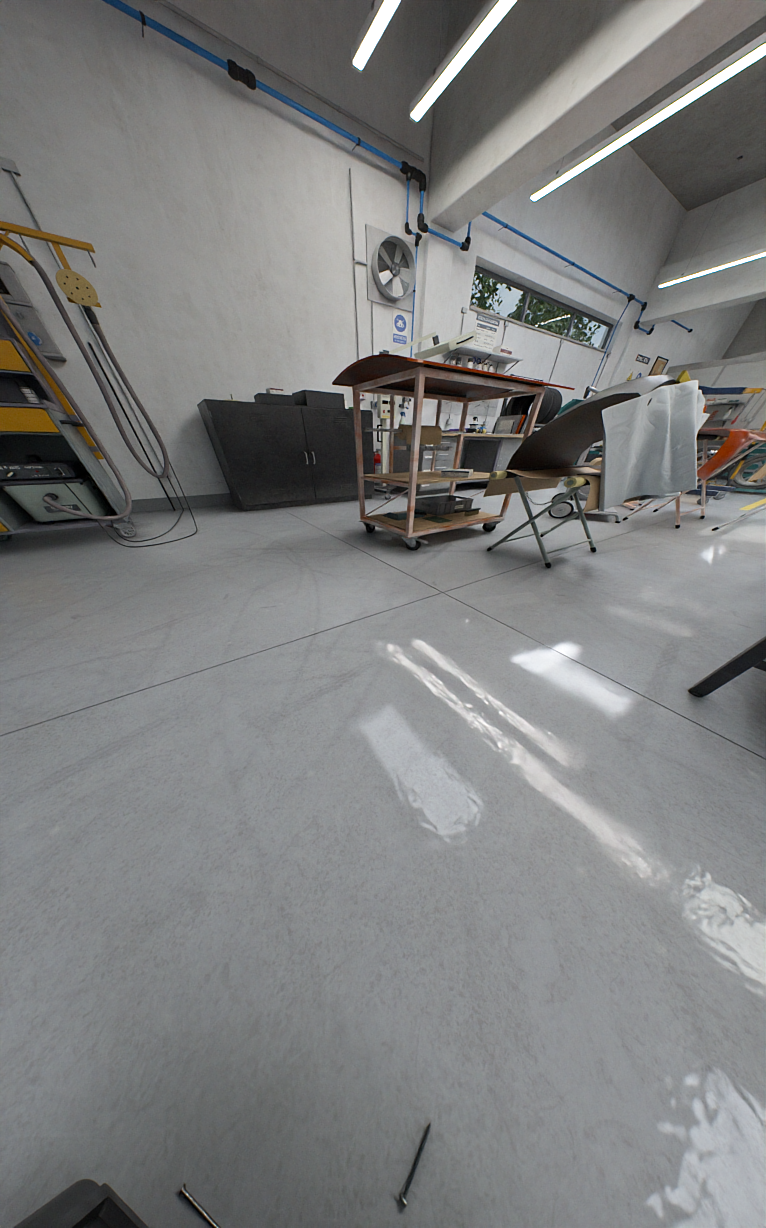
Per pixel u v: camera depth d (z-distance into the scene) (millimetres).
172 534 2099
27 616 1101
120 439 2421
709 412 5840
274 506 2943
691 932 393
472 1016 335
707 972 363
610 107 1714
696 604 1204
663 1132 278
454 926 397
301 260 2357
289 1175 261
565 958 373
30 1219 180
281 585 1350
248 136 1899
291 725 679
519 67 1812
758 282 3758
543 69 1740
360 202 2337
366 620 1085
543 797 543
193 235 2014
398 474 1900
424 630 1028
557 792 551
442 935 390
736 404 5438
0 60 1422
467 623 1070
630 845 478
